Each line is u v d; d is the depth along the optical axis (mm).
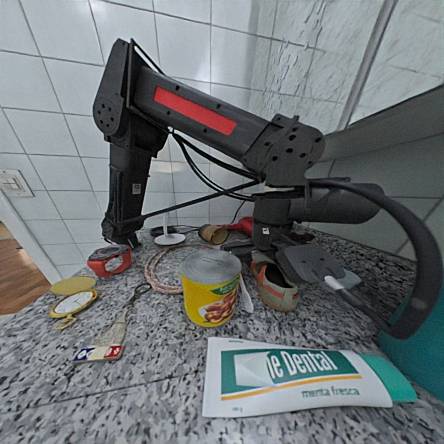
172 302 183
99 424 87
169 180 495
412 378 108
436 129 135
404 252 177
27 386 103
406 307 68
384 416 91
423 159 159
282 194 158
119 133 175
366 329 150
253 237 203
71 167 430
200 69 376
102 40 326
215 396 97
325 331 147
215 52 366
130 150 198
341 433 85
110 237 297
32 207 464
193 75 379
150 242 395
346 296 97
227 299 135
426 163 158
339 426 87
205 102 133
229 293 132
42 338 136
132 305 177
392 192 185
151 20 325
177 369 114
